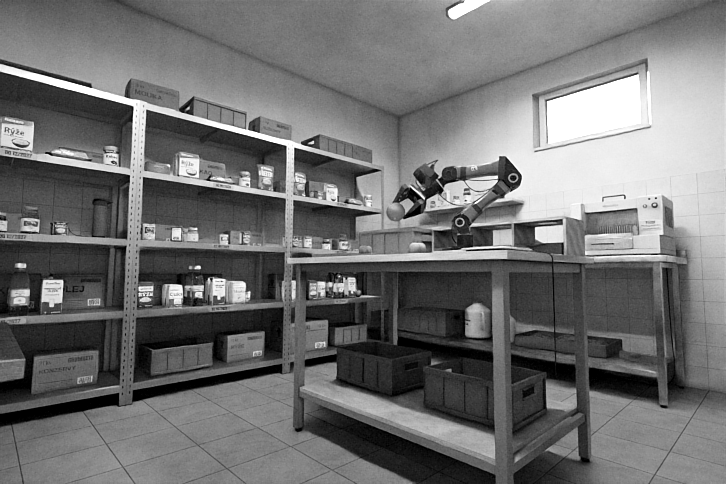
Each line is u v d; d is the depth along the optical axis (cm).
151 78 298.3
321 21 306.2
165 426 204.4
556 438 147.4
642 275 302.8
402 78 395.7
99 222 247.7
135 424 206.8
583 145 338.1
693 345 279.1
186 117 269.1
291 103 384.0
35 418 214.5
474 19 302.9
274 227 364.2
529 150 371.7
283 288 333.2
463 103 426.9
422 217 458.2
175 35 312.0
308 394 193.9
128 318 239.1
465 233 162.3
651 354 290.8
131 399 238.1
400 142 489.3
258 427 203.7
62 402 215.8
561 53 349.3
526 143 374.2
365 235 234.4
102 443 183.9
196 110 282.1
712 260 274.3
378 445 183.2
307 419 215.0
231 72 342.9
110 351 267.8
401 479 153.3
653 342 295.6
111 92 279.7
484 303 396.1
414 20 304.5
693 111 286.3
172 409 229.5
